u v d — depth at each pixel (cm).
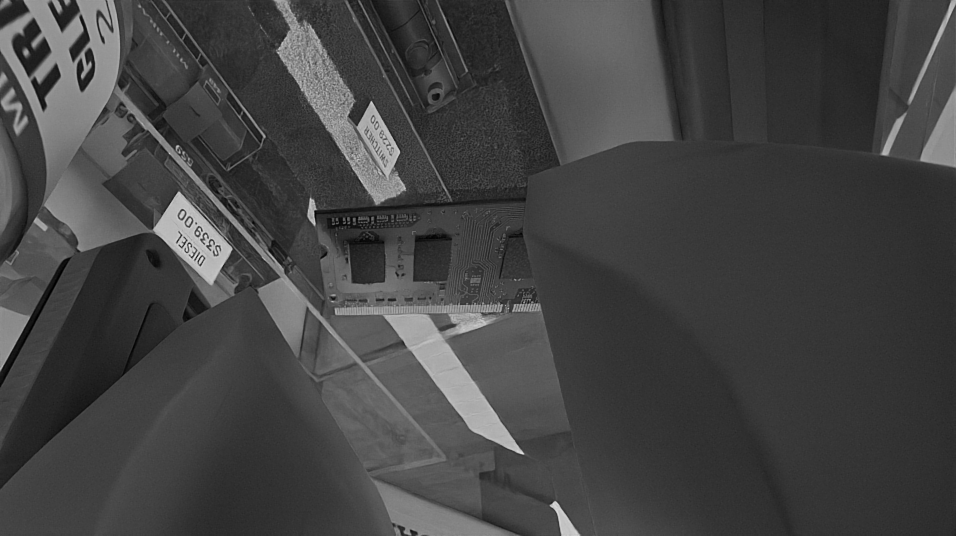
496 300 12.3
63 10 6.3
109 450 5.1
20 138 5.6
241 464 6.2
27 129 5.7
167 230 38.4
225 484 5.8
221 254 41.9
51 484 5.1
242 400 6.4
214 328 7.2
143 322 11.1
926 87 14.9
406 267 11.9
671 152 5.2
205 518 5.4
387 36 59.1
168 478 5.0
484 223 10.7
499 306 12.5
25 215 7.6
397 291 12.5
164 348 7.8
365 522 8.8
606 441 5.4
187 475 5.3
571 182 5.7
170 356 7.1
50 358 10.1
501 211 10.4
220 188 58.6
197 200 55.5
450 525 21.3
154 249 11.8
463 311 12.7
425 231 11.0
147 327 11.1
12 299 39.7
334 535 7.8
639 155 5.5
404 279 12.1
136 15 59.0
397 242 11.3
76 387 9.3
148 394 6.0
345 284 12.5
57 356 10.1
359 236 11.3
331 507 7.9
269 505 6.5
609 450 5.4
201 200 55.9
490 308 12.5
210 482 5.6
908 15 15.4
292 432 7.2
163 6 61.9
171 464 5.1
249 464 6.3
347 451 10.4
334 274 12.3
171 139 52.3
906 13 15.5
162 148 50.8
